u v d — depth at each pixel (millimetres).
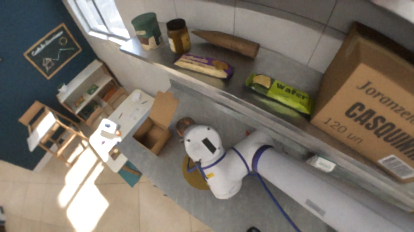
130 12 782
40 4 1052
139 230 1372
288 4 349
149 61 534
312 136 321
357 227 141
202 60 445
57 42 1432
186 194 771
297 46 429
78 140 2040
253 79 405
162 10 644
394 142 192
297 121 345
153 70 1225
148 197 1568
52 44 1387
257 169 389
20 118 1334
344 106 240
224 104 975
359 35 212
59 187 1636
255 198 727
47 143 1798
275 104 377
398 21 189
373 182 581
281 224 638
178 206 1503
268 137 446
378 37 213
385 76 152
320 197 211
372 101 190
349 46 245
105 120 1483
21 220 1323
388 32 221
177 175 830
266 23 437
